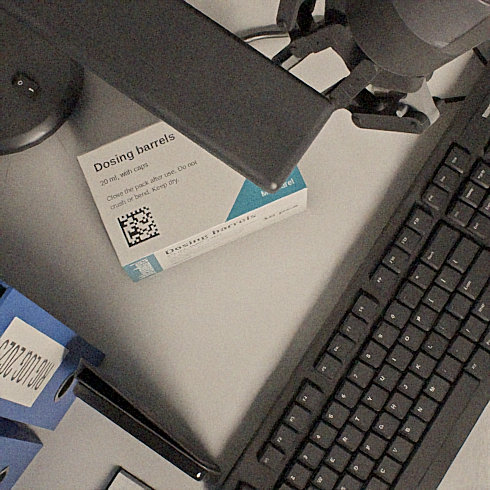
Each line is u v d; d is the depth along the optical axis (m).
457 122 0.966
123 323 0.965
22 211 0.991
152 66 0.605
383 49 0.634
